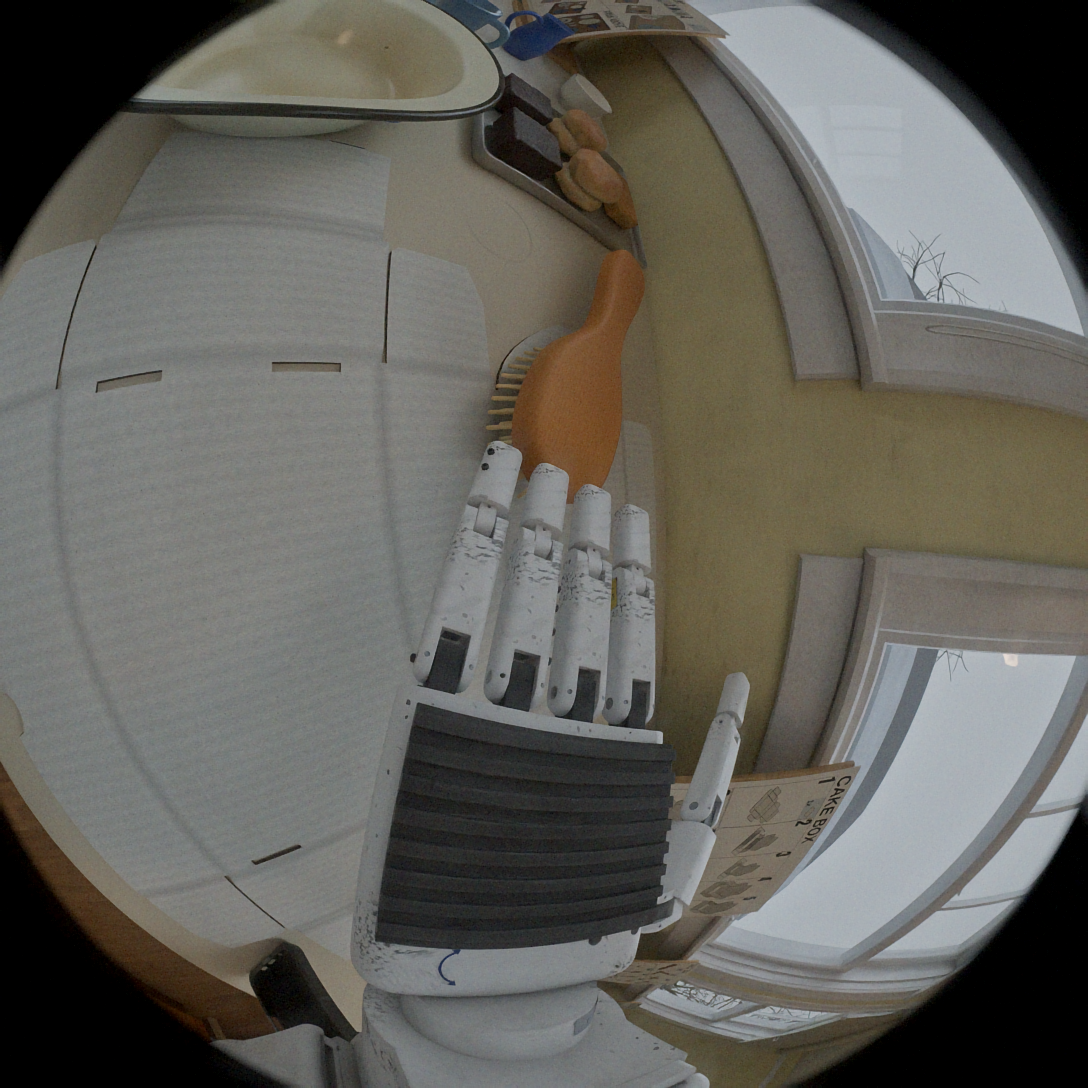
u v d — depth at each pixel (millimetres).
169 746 74
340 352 130
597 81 255
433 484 176
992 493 141
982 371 115
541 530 118
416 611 173
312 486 130
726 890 306
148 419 71
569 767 72
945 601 188
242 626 108
